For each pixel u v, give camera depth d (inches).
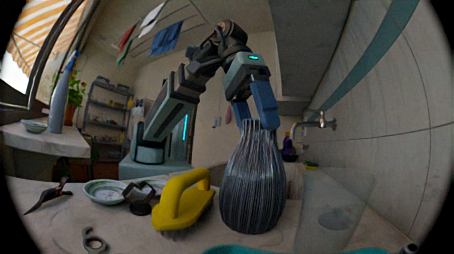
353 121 11.47
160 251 3.52
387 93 5.38
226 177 7.26
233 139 71.15
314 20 11.17
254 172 6.40
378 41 5.15
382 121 6.14
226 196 6.65
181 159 27.35
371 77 7.37
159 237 4.47
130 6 50.55
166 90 14.10
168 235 4.62
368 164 7.49
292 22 12.51
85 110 79.81
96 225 3.12
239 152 7.47
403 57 2.94
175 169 20.82
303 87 30.16
